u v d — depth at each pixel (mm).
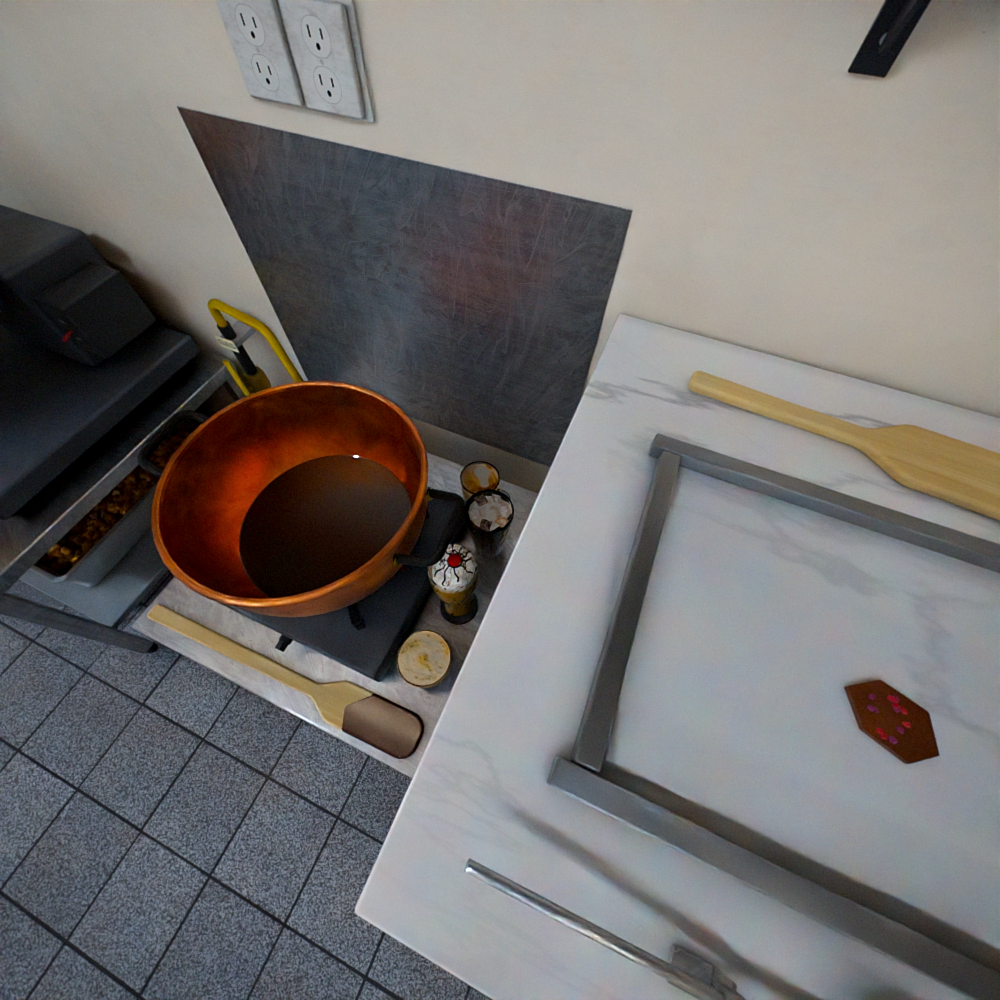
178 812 1020
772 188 418
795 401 500
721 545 405
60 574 1107
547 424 825
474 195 536
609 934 242
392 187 571
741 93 376
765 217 438
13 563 806
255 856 982
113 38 564
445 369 817
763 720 330
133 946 904
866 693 336
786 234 443
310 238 696
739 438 471
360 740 692
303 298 819
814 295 476
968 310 432
